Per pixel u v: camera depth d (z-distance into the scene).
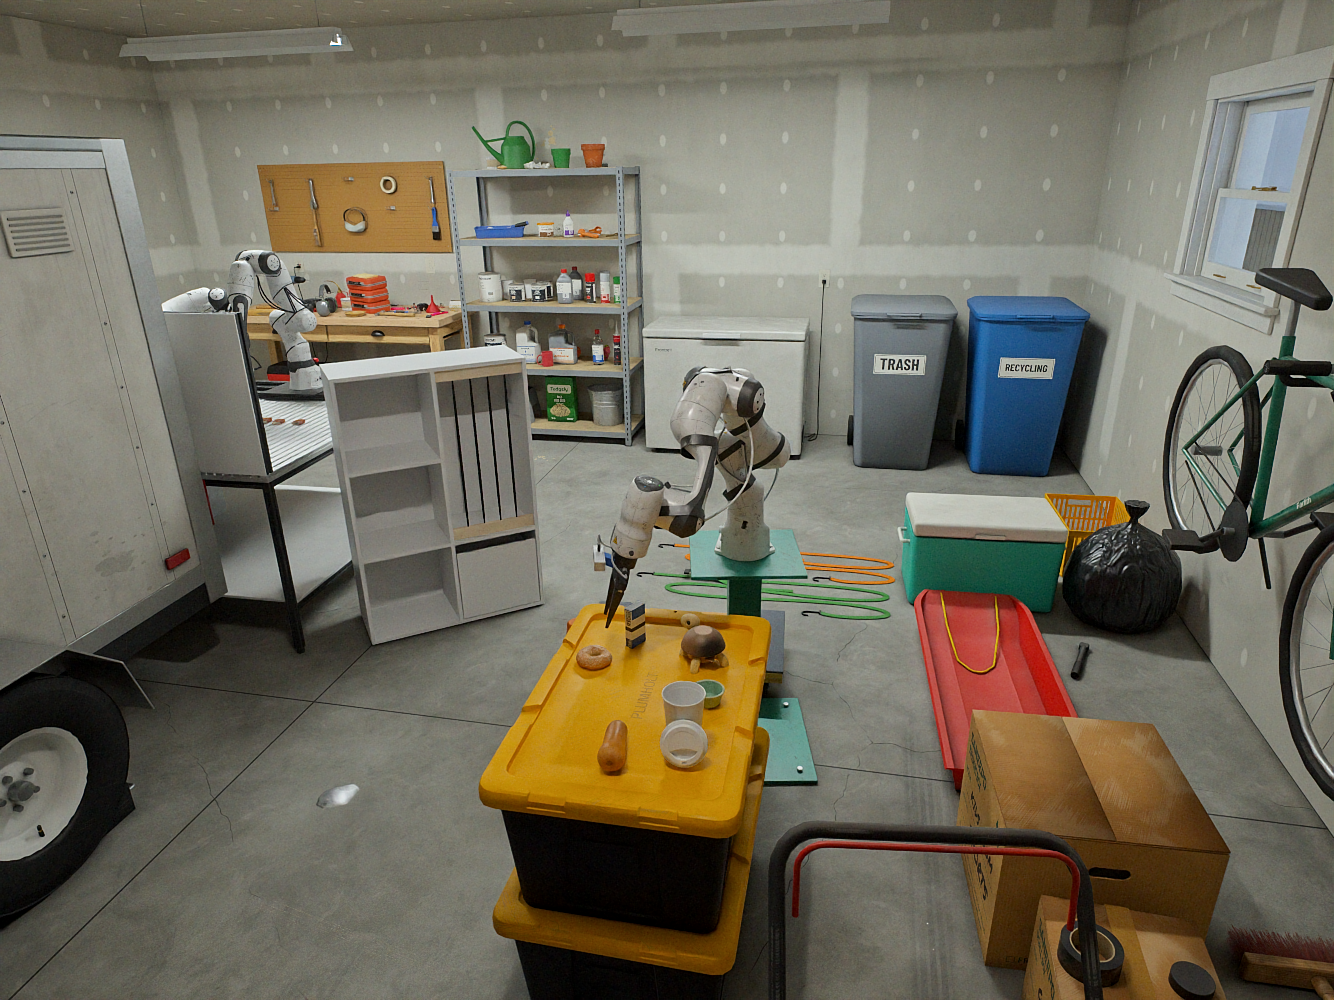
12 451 2.343
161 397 2.835
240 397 3.044
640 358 6.150
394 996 2.006
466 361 3.333
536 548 3.696
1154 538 3.408
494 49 5.667
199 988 2.035
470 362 3.314
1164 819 1.922
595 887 1.746
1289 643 2.105
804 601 3.780
